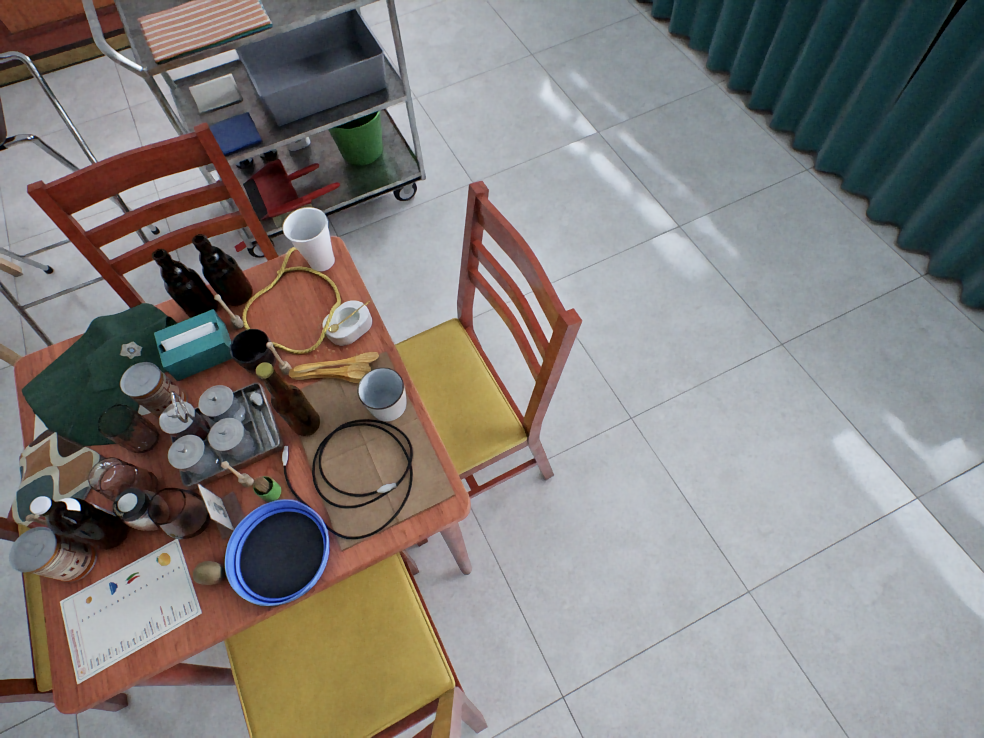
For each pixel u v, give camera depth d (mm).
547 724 1591
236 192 1533
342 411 1209
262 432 1199
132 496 1053
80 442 1209
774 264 2232
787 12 2229
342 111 2032
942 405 1943
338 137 2245
